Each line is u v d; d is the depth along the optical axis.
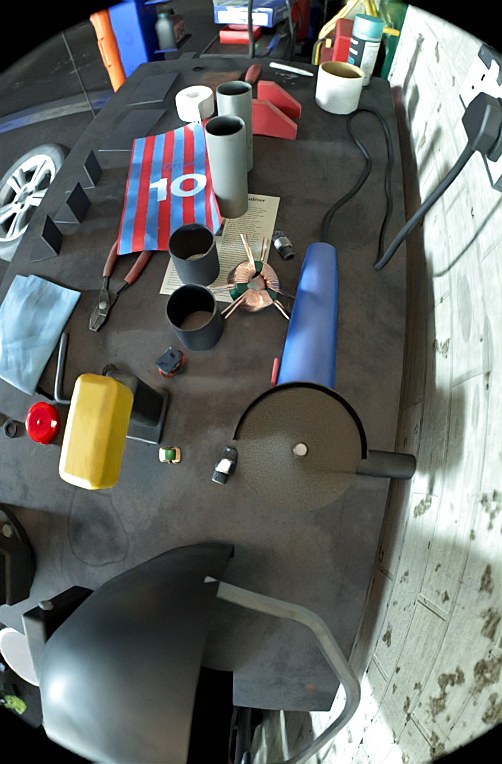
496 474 0.246
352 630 0.379
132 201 0.493
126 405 0.305
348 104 0.516
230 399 0.436
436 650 0.240
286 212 0.490
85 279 0.468
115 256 0.463
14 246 1.254
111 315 0.457
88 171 0.466
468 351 0.331
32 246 0.479
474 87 0.204
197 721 0.266
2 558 0.312
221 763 0.194
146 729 0.105
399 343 0.452
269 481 0.345
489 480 0.255
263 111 0.467
